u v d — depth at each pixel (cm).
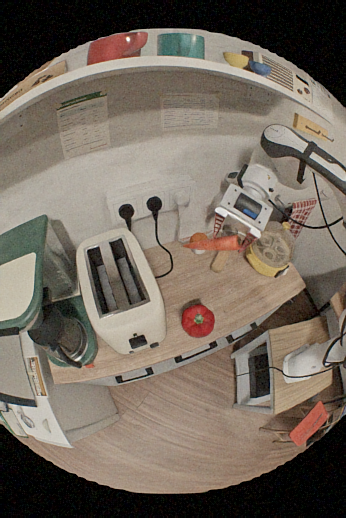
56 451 59.8
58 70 9.2
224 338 76.8
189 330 46.9
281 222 84.8
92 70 10.2
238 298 59.4
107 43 7.7
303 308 143.9
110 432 89.6
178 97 31.8
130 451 79.7
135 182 48.0
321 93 23.7
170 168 48.2
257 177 40.6
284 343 71.2
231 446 80.4
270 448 68.8
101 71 10.9
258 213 40.8
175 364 91.2
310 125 41.6
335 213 98.5
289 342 71.1
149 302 38.4
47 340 34.2
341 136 47.8
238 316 56.0
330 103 27.3
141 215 52.1
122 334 36.5
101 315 36.5
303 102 18.0
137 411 102.8
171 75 26.2
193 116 37.2
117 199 45.2
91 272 42.0
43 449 52.8
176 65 12.7
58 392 48.5
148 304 38.2
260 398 93.0
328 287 122.1
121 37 6.8
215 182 57.2
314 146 23.3
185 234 72.0
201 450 81.1
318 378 57.1
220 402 106.2
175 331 53.8
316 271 134.5
